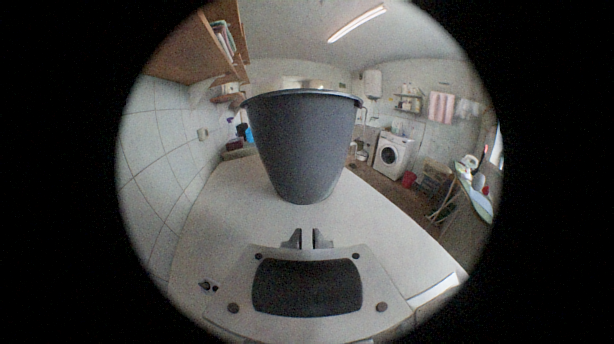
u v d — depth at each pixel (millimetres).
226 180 403
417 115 1313
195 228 176
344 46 1204
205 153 430
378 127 2255
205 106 403
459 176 271
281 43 1129
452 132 731
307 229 231
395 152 1539
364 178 1881
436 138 1066
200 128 378
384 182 1729
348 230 221
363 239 194
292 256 63
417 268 90
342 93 132
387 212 249
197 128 349
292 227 235
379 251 159
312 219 257
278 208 288
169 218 126
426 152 1275
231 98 559
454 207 520
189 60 87
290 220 253
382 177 1876
